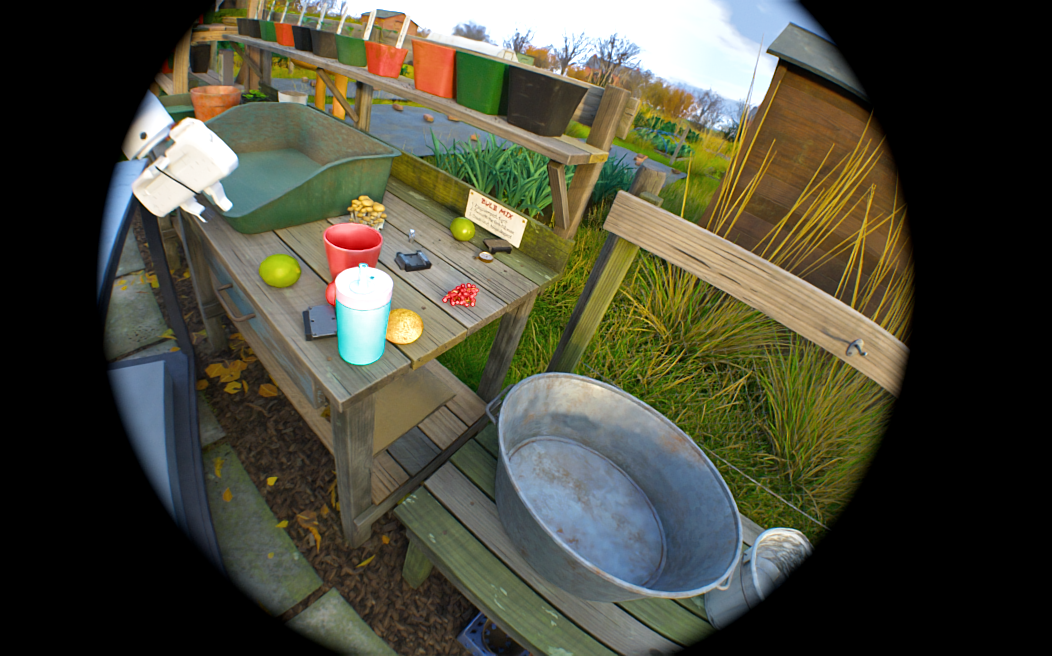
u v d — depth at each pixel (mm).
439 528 665
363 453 700
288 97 1272
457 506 711
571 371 1011
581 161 670
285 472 1091
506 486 615
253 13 1474
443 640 827
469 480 779
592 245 3266
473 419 1164
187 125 406
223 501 946
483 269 862
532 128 699
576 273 2563
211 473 999
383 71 913
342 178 823
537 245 952
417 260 801
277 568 853
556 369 1029
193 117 1213
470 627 871
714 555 562
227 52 1657
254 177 948
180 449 896
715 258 670
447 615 886
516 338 1097
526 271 908
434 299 715
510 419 742
